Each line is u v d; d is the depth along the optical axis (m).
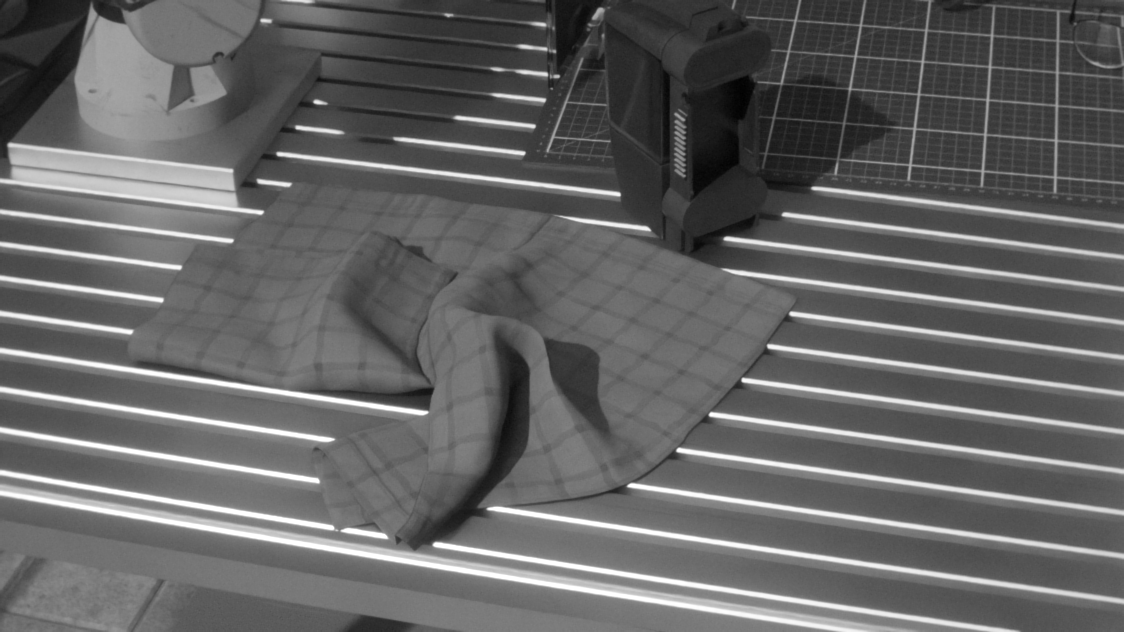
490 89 1.712
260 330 1.452
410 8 1.821
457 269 1.514
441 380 1.370
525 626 1.321
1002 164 1.604
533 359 1.376
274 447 1.371
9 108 3.191
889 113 1.664
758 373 1.418
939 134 1.639
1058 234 1.535
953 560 1.272
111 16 1.604
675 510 1.314
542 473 1.341
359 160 1.635
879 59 1.730
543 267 1.499
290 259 1.525
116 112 1.622
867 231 1.553
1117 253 1.514
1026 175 1.591
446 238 1.537
